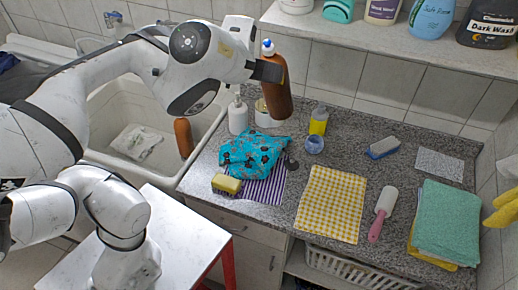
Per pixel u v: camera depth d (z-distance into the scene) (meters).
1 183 0.449
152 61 0.597
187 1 1.337
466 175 1.259
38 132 0.459
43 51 1.670
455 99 1.203
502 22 0.866
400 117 1.339
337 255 1.351
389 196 1.133
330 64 1.293
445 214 1.026
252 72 0.682
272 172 1.261
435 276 1.008
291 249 1.495
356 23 1.014
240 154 1.267
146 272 0.993
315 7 1.079
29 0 1.669
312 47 1.272
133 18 1.500
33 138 0.456
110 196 0.747
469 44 0.926
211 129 1.409
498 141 1.163
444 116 1.265
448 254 0.949
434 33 0.930
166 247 1.088
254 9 1.254
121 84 1.680
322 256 1.303
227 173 1.256
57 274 1.028
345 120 1.424
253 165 1.261
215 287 1.856
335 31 0.983
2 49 1.663
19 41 1.703
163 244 1.095
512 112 1.126
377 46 0.940
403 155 1.322
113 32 1.512
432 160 1.294
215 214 1.271
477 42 0.916
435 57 0.902
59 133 0.473
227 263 1.223
